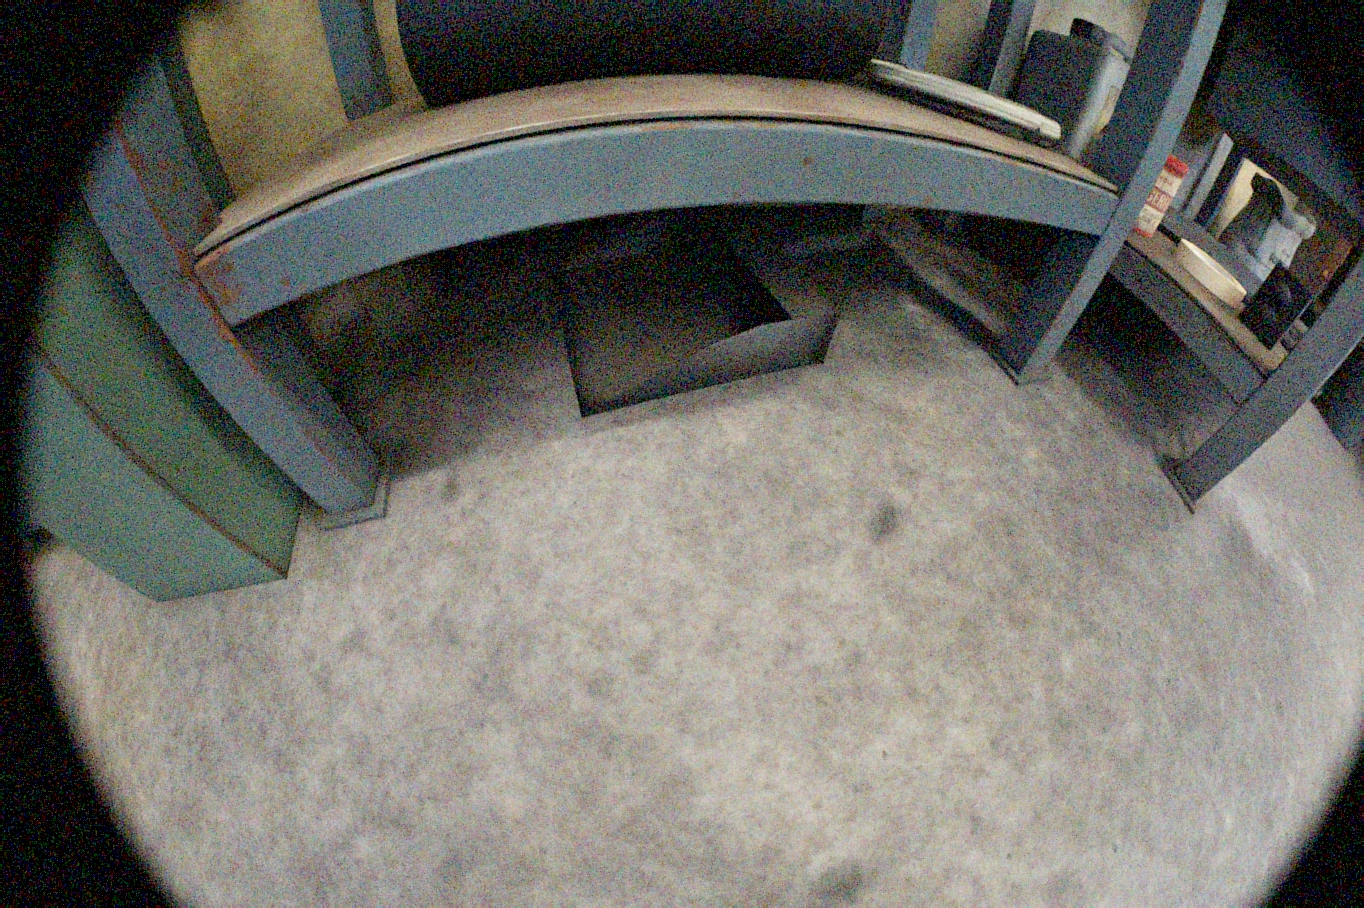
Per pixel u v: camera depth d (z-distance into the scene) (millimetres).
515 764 194
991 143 195
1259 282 395
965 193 211
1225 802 143
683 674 233
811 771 202
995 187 210
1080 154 382
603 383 361
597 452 320
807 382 376
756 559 277
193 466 158
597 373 368
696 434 335
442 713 204
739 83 223
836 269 502
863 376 386
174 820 98
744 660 239
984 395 385
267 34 179
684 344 395
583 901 153
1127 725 201
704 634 247
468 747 195
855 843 177
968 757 203
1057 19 367
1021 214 231
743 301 442
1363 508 340
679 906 156
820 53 236
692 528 288
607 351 386
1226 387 259
